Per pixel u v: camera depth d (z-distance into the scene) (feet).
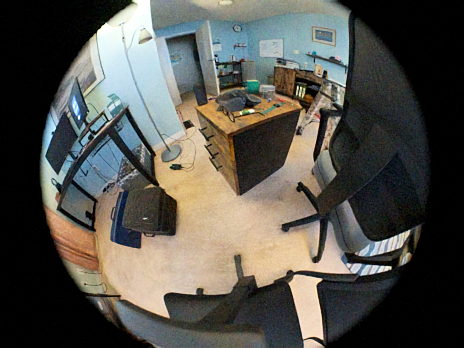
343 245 0.716
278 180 2.952
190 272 1.684
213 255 1.955
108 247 1.573
